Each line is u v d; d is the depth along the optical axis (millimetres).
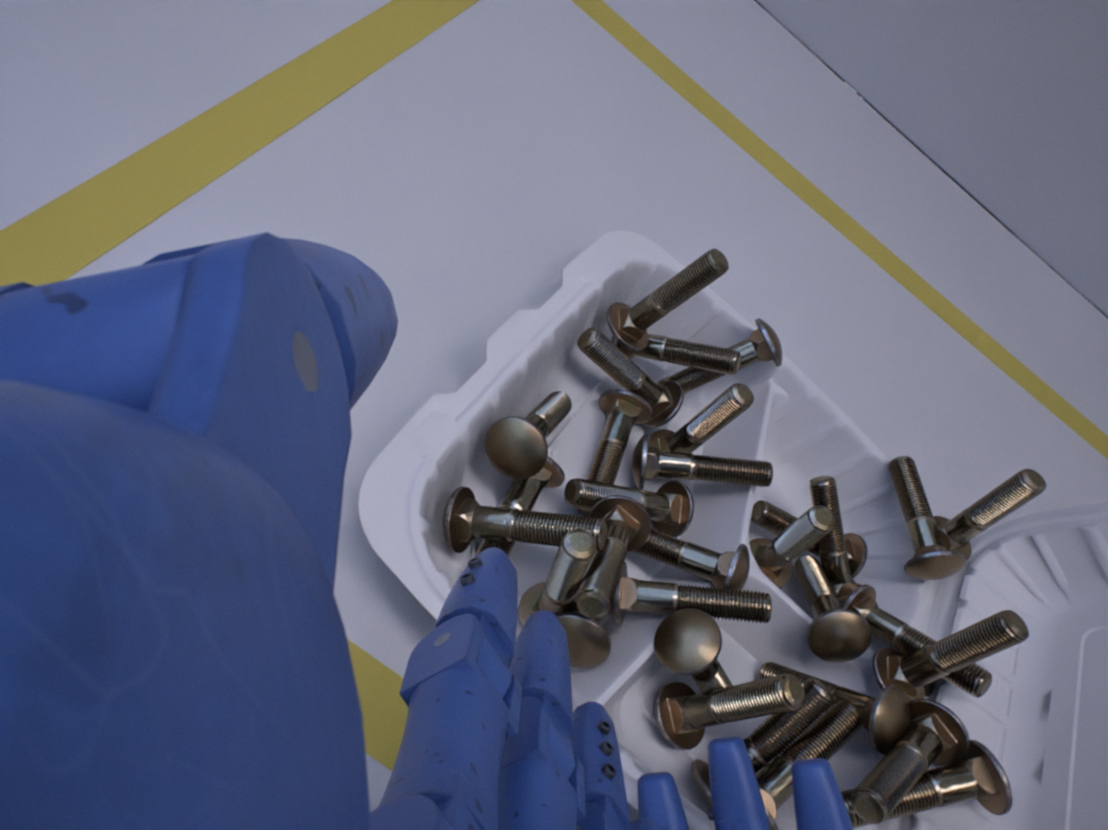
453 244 329
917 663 272
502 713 105
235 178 292
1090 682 288
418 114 353
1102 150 543
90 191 262
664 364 354
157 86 293
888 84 572
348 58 347
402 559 223
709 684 263
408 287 308
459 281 322
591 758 139
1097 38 502
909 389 445
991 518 309
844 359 428
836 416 344
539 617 157
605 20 463
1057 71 523
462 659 105
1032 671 302
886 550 344
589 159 398
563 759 121
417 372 292
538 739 114
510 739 119
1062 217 584
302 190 304
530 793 106
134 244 262
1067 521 319
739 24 543
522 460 257
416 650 116
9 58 270
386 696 236
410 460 238
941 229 553
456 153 354
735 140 473
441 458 241
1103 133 536
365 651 239
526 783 108
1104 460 516
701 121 465
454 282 320
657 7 499
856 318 451
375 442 272
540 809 103
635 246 333
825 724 258
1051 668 300
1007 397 493
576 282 307
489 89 385
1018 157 568
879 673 280
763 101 512
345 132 328
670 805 195
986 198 597
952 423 450
